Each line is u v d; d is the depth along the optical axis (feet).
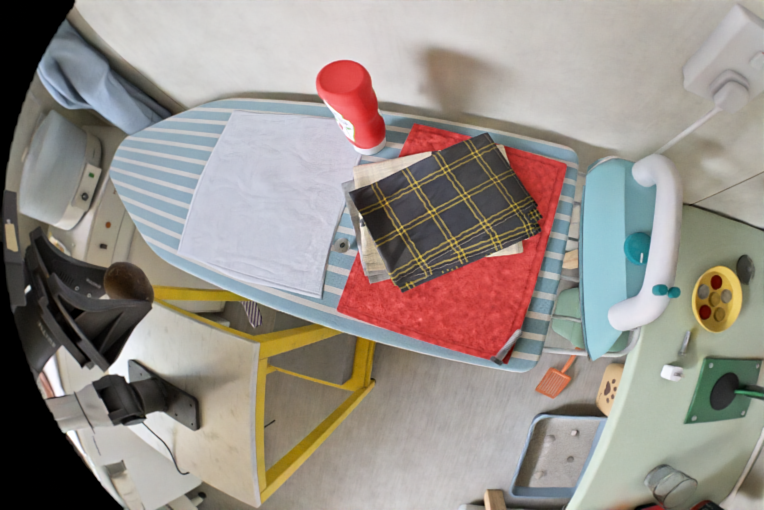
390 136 1.396
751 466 1.180
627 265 1.054
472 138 1.300
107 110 1.250
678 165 1.376
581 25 0.778
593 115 1.226
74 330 0.329
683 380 1.454
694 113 0.972
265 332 3.904
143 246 2.248
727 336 1.503
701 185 1.478
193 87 1.551
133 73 1.317
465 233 1.230
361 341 3.433
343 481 3.353
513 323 1.187
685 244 1.655
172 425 1.034
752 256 1.624
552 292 1.227
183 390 1.097
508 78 1.141
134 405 0.760
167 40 1.014
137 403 0.834
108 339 0.458
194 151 1.412
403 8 0.863
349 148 1.382
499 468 3.430
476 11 0.829
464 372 3.793
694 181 1.466
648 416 1.411
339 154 1.377
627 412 1.427
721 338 1.503
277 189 1.341
